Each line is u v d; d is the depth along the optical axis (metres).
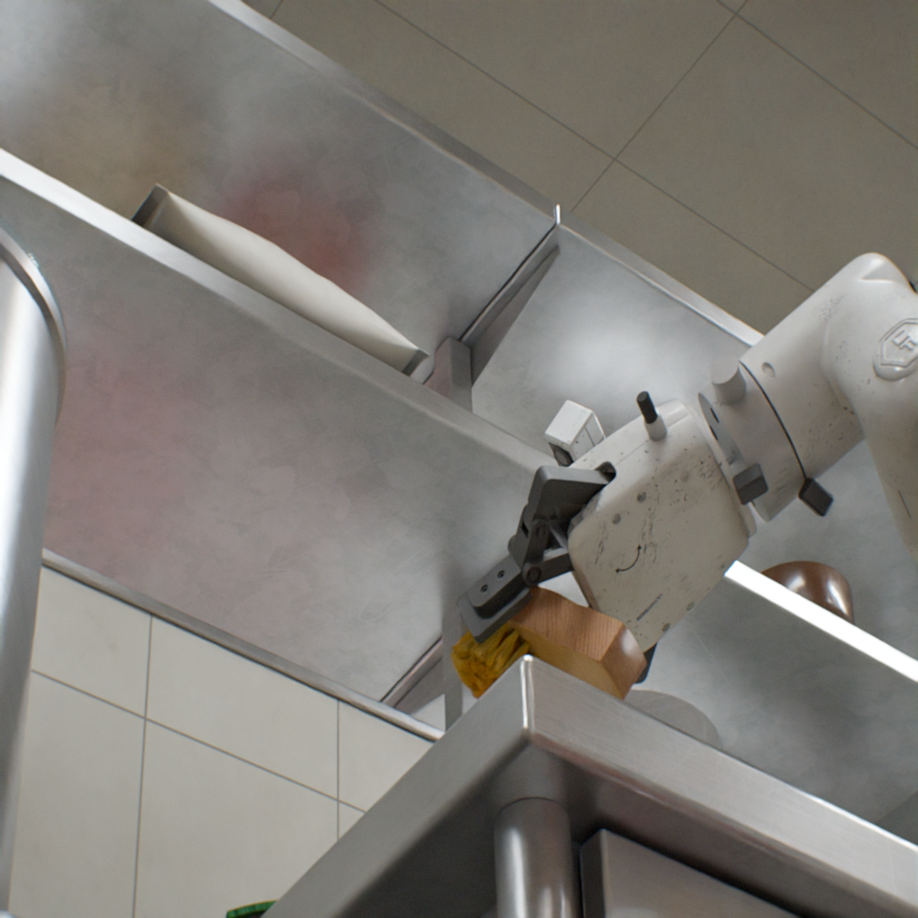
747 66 3.148
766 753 2.292
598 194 3.312
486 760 0.951
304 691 1.831
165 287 1.767
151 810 1.665
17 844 1.570
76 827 1.611
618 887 0.962
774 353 1.176
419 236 2.170
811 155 3.276
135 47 1.986
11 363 0.998
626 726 0.973
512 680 0.952
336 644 2.121
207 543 2.002
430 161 2.100
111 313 1.785
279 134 2.067
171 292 1.771
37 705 1.639
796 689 2.211
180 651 1.760
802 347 1.170
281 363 1.836
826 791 2.350
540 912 0.931
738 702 2.223
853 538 2.545
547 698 0.946
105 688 1.691
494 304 2.243
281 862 1.727
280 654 2.129
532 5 3.052
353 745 1.840
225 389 1.856
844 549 2.559
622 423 2.383
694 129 3.228
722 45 3.118
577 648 1.129
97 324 1.793
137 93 2.024
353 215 2.145
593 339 2.286
